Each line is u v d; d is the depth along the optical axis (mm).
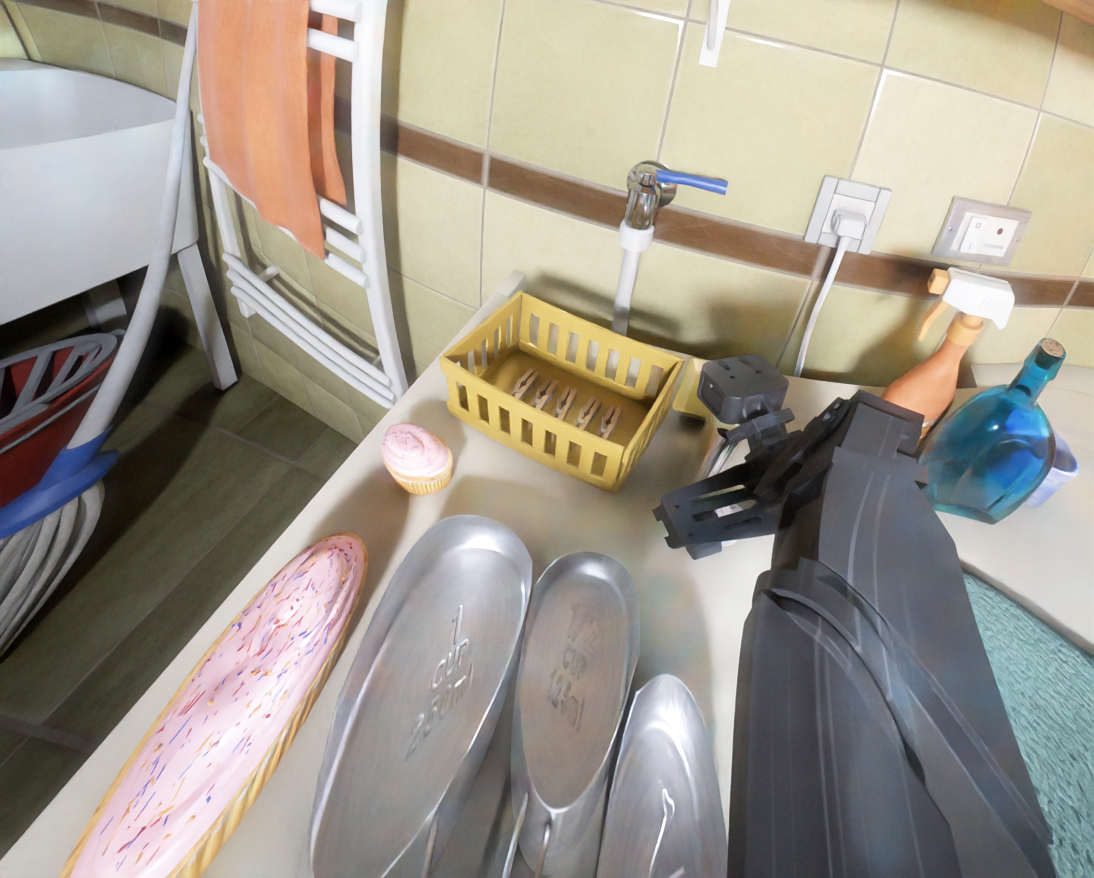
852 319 568
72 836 189
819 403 487
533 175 606
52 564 663
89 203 645
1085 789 232
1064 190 486
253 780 182
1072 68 461
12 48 846
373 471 276
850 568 118
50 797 613
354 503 253
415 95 618
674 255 592
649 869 186
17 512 642
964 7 479
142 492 793
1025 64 474
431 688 202
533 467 344
